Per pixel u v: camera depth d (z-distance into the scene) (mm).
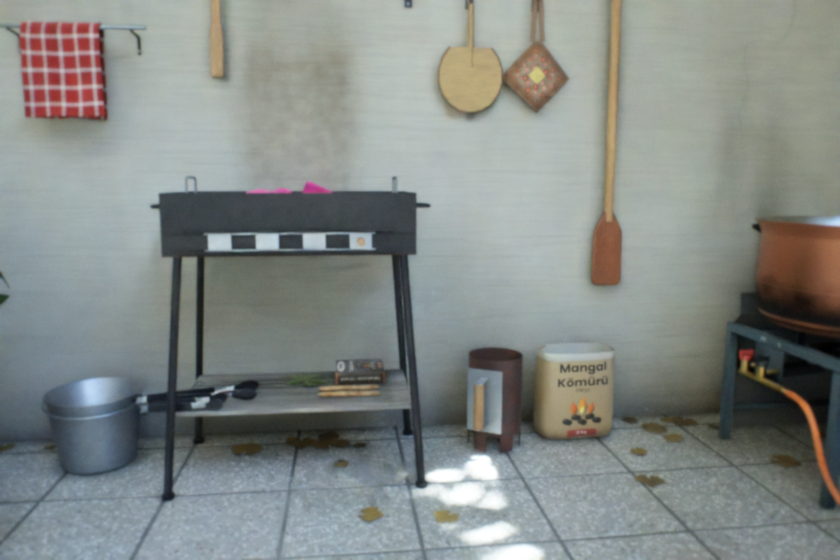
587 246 2031
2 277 1663
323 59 1858
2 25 1677
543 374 1916
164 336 1914
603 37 1943
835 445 1484
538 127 1959
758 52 2007
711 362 2138
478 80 1883
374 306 1976
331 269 1945
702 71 1995
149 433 1949
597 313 2065
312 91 1867
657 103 1993
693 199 2051
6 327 1856
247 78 1840
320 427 2010
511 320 2034
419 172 1936
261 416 1983
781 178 2076
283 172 1889
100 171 1828
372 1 1851
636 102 1984
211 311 1920
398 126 1910
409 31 1875
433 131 1924
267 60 1840
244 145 1865
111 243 1859
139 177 1843
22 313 1856
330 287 1952
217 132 1851
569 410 1908
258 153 1873
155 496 1575
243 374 1866
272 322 1946
